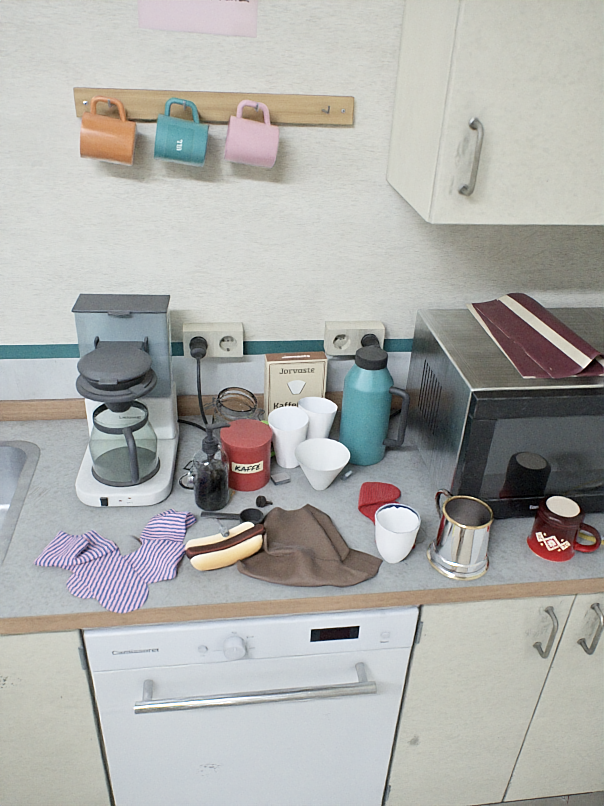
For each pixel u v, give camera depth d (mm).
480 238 1497
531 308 1432
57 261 1403
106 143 1207
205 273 1457
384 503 1360
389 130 1353
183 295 1476
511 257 1530
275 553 1200
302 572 1161
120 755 1338
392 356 1623
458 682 1367
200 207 1383
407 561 1230
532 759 1555
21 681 1200
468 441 1215
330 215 1426
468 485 1268
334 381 1639
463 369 1254
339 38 1256
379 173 1394
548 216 1145
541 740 1518
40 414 1560
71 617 1096
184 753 1362
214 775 1415
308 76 1282
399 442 1436
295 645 1229
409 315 1573
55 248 1388
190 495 1361
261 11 1217
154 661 1203
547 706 1452
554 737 1519
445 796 1591
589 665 1394
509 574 1213
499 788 1603
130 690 1241
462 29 979
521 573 1217
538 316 1400
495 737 1488
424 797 1581
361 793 1525
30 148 1285
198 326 1496
